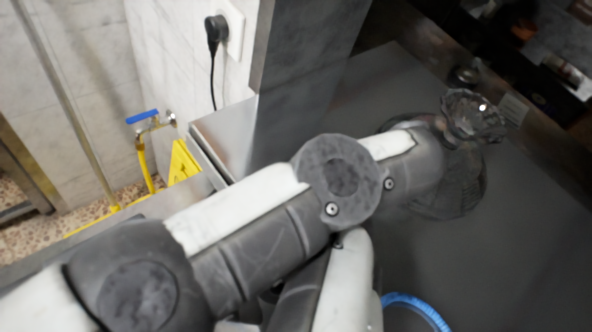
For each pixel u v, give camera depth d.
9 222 1.332
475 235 0.508
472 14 2.223
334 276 0.086
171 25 0.730
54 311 0.055
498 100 0.997
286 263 0.077
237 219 0.073
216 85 0.688
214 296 0.067
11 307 0.056
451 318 0.429
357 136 0.561
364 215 0.084
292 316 0.074
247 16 0.502
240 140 0.501
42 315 0.055
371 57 0.688
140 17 0.857
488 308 0.449
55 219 1.378
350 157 0.088
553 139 0.958
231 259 0.069
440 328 0.413
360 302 0.083
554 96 2.314
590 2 1.818
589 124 2.684
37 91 0.941
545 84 2.324
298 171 0.081
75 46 0.916
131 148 1.358
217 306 0.069
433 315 0.416
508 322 0.444
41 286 0.059
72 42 0.903
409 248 0.470
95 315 0.057
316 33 0.541
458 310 0.437
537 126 0.973
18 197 1.390
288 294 0.084
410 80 0.677
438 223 0.504
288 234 0.075
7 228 1.319
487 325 0.435
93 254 0.063
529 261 0.506
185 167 1.078
